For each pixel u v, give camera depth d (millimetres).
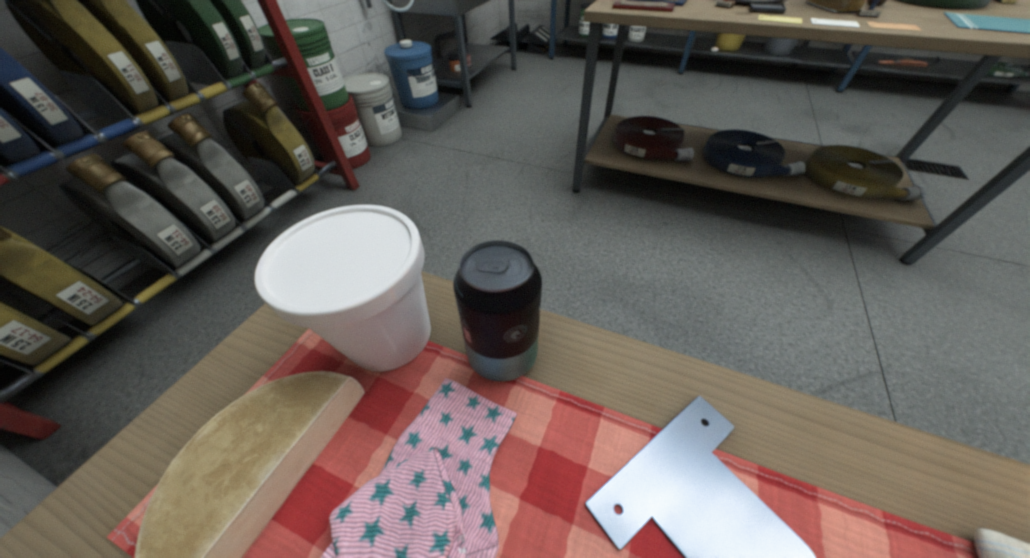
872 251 1562
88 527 216
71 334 1350
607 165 1752
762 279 1466
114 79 1063
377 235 235
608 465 231
